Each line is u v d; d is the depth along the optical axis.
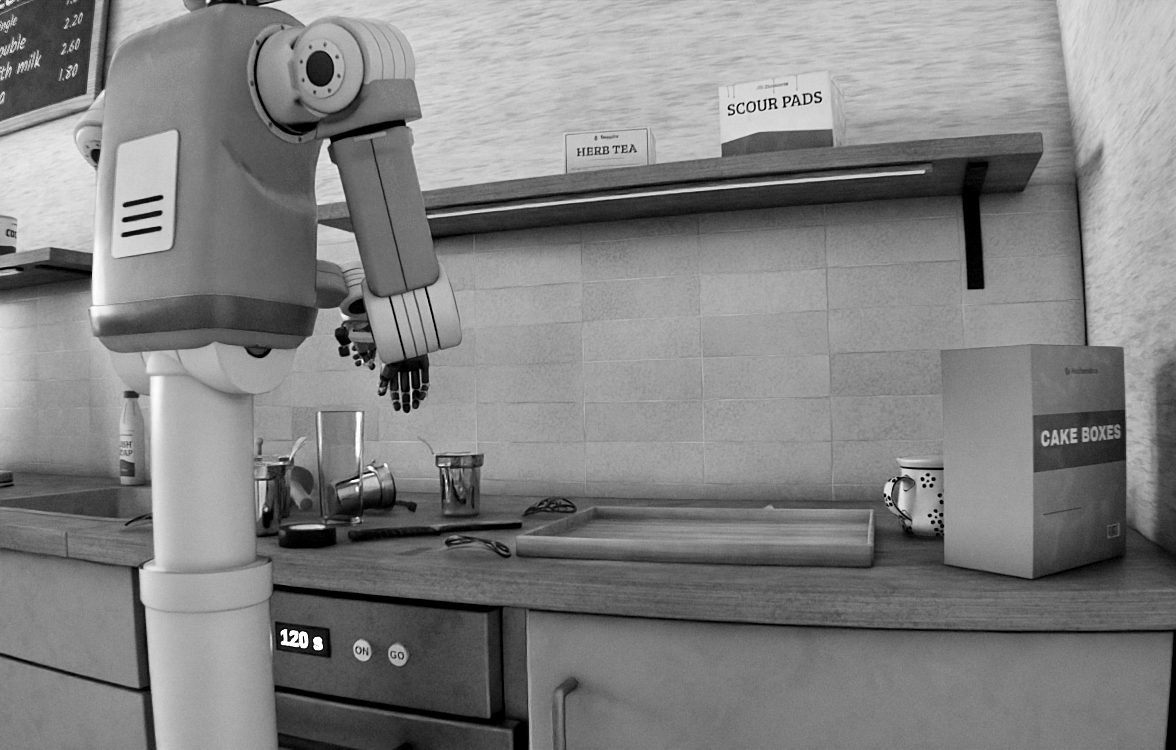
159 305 0.690
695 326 1.410
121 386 1.856
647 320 1.439
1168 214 0.769
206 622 0.704
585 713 0.830
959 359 0.786
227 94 0.694
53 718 1.104
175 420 0.717
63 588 1.097
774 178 1.162
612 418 1.454
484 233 1.547
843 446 1.324
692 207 1.366
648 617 0.813
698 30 1.430
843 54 1.345
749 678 0.776
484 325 1.541
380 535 1.071
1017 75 1.251
